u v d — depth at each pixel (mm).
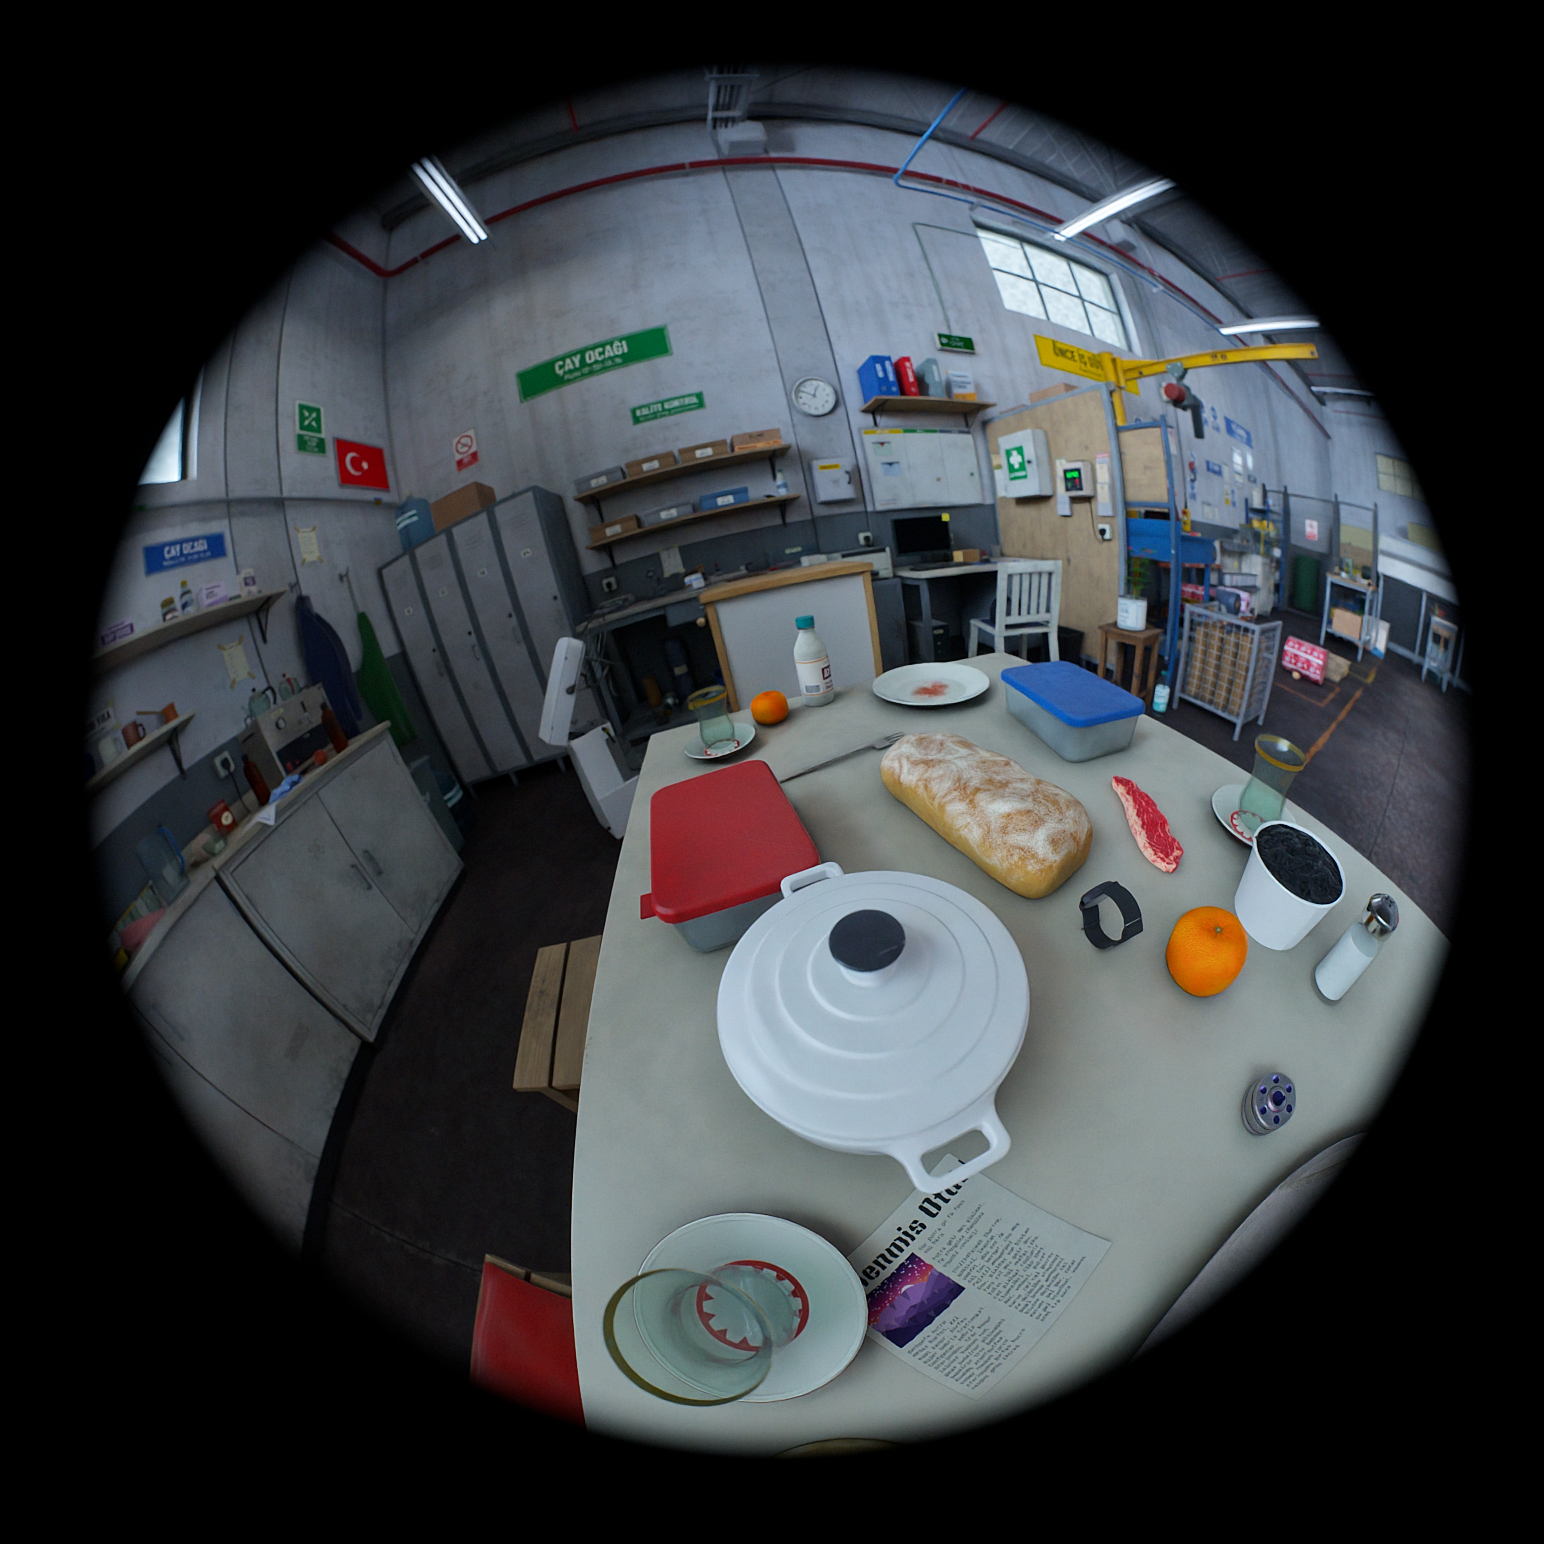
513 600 2056
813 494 2511
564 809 2147
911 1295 79
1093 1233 74
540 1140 646
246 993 386
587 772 1562
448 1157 544
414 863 1354
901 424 2331
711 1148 171
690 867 307
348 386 1016
